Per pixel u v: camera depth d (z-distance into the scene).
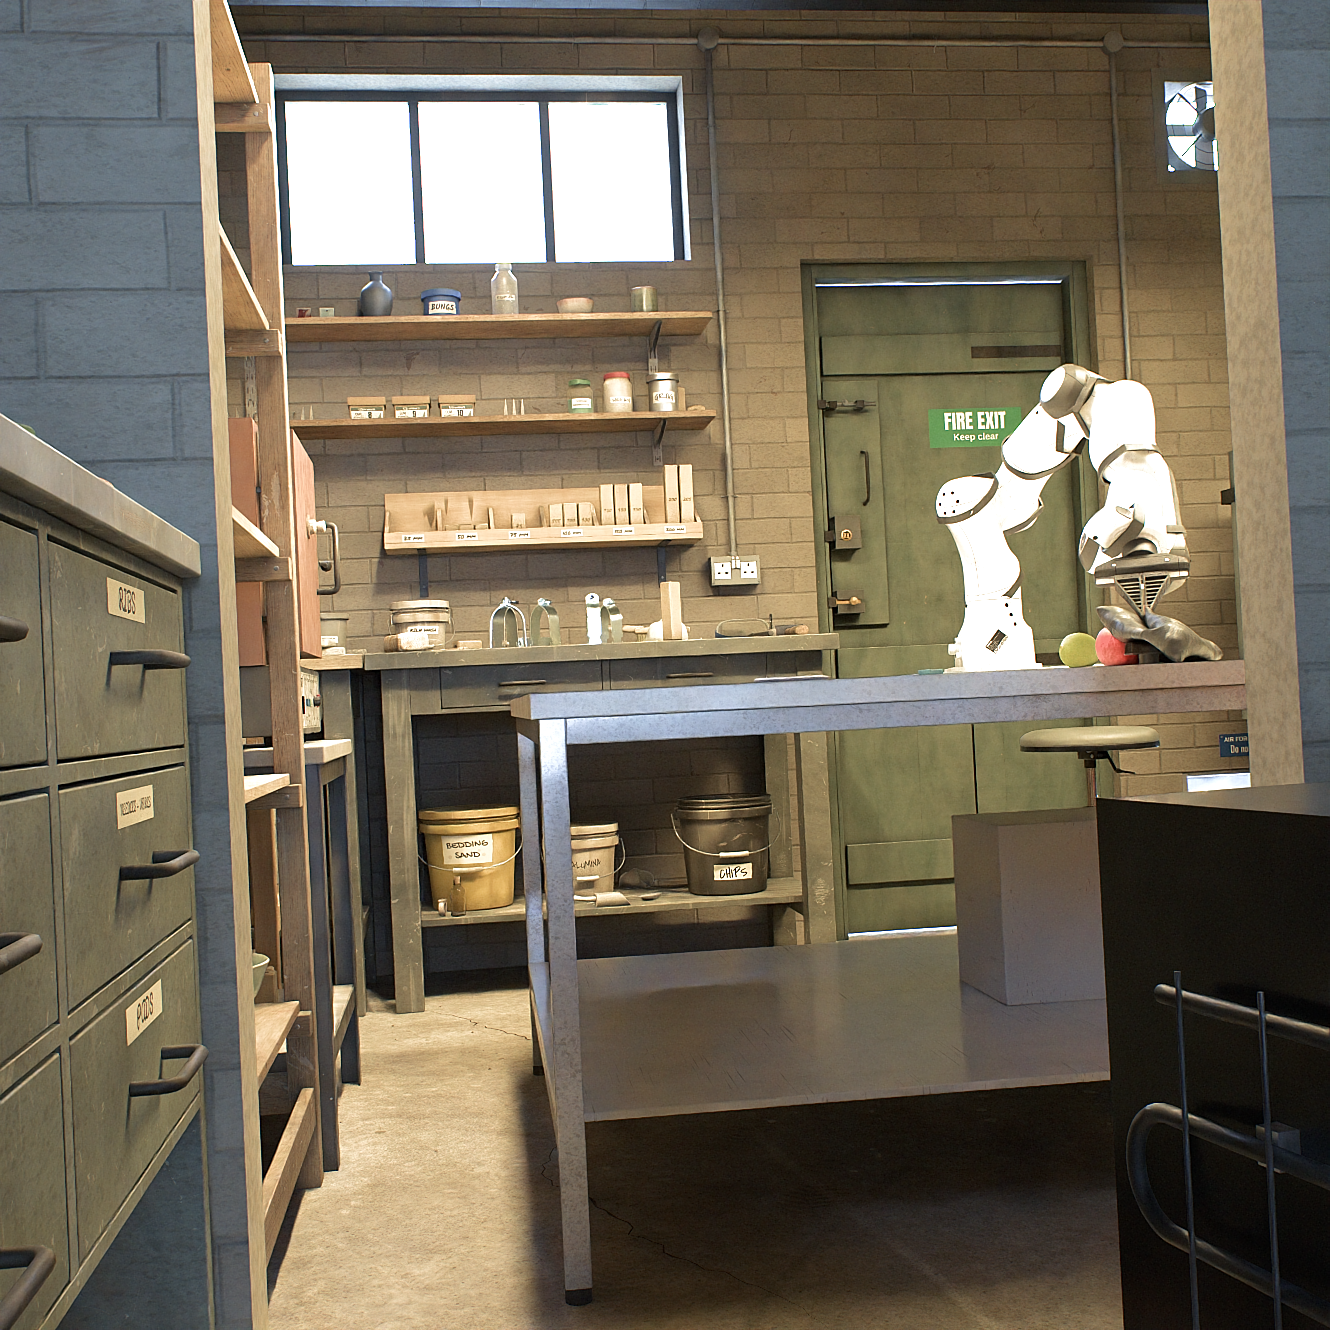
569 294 4.507
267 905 3.155
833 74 4.624
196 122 1.348
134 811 1.067
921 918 4.725
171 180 1.344
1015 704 1.987
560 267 4.505
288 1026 2.269
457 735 4.439
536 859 3.119
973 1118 2.651
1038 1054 2.136
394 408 4.288
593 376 4.511
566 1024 1.913
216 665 1.340
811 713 1.956
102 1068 0.942
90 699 0.956
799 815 4.018
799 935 4.557
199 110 1.357
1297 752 1.478
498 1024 3.639
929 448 4.759
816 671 3.980
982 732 4.763
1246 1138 0.382
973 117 4.678
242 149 4.394
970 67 4.680
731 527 4.528
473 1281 2.007
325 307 4.415
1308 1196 0.376
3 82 1.327
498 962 4.441
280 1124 2.834
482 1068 3.200
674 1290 1.943
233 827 1.358
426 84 4.535
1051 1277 1.925
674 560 4.531
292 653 2.450
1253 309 1.520
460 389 4.460
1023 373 4.804
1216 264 4.771
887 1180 2.338
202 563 1.341
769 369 4.580
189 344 1.343
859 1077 2.058
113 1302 1.261
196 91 1.348
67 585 0.912
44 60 1.332
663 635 3.930
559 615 4.484
